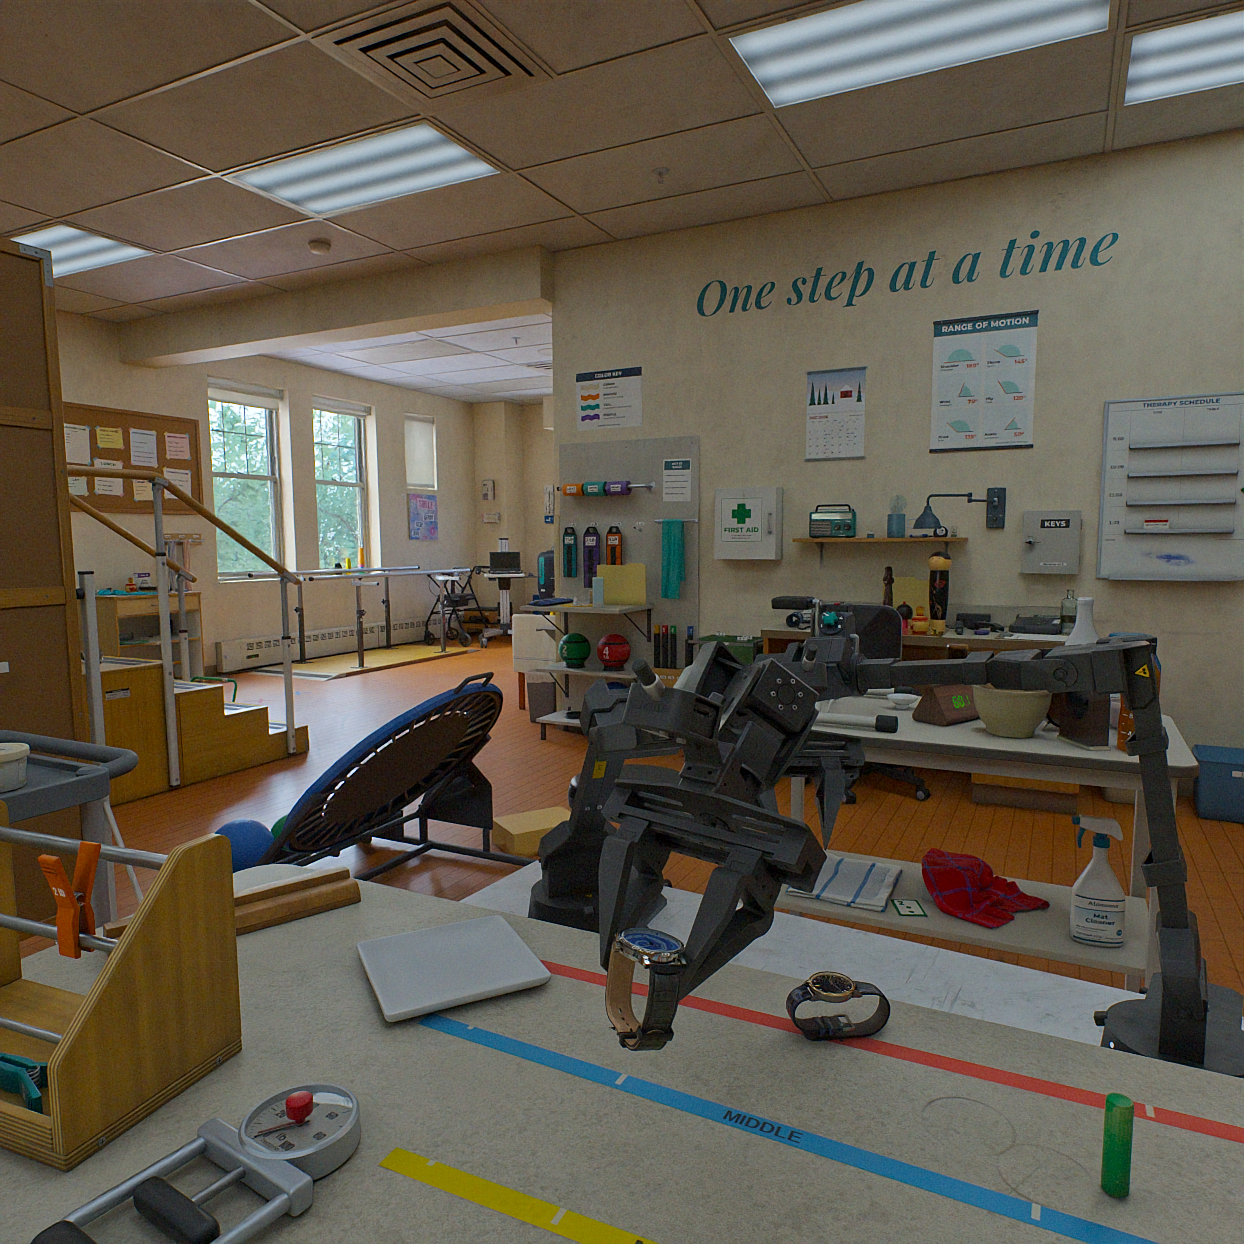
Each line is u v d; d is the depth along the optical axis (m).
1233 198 3.637
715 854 0.557
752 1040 0.722
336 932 0.926
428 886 2.939
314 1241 0.517
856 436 4.417
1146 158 3.759
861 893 2.102
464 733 2.906
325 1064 0.692
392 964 0.838
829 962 1.099
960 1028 0.738
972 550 4.226
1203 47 2.996
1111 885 1.826
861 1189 0.556
